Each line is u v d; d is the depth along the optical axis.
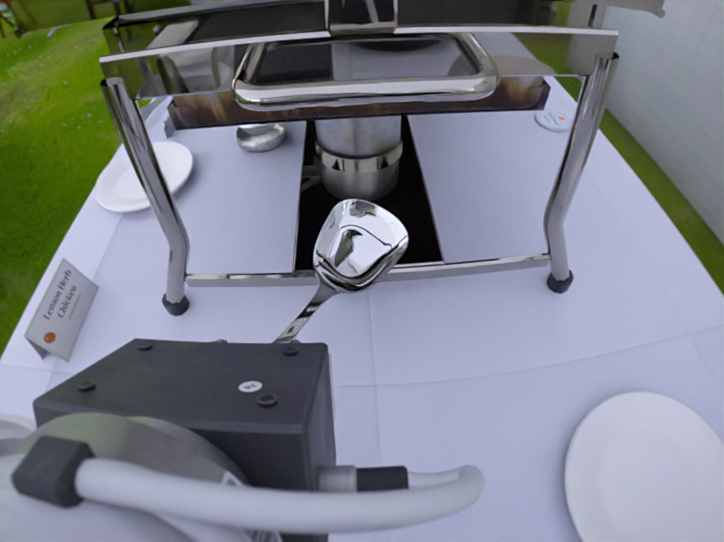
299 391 0.109
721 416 0.236
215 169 0.528
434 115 0.604
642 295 0.338
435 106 0.301
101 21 3.883
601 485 0.214
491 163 0.510
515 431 0.260
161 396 0.103
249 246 0.422
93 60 2.930
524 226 0.423
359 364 0.316
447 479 0.095
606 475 0.219
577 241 0.400
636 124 1.714
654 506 0.195
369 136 0.410
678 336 0.298
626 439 0.235
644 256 0.374
